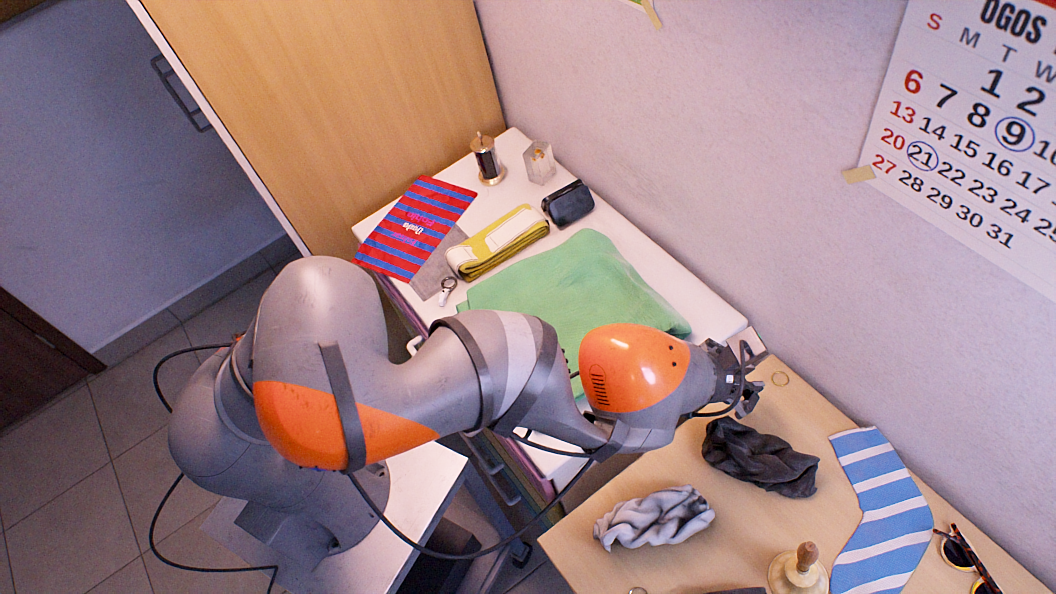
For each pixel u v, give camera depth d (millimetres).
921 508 990
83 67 1937
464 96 1508
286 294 679
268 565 1281
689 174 1098
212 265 2596
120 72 2002
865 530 987
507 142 1553
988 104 603
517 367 742
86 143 2068
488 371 725
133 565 2102
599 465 1200
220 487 999
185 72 1140
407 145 1501
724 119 939
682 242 1254
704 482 1074
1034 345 716
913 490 1007
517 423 758
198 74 1152
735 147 955
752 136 910
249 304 2642
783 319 1114
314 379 650
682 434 1126
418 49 1369
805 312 1048
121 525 2190
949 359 838
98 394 2521
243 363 786
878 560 961
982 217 677
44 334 2354
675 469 1094
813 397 1121
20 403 2478
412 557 1264
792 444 1083
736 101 896
